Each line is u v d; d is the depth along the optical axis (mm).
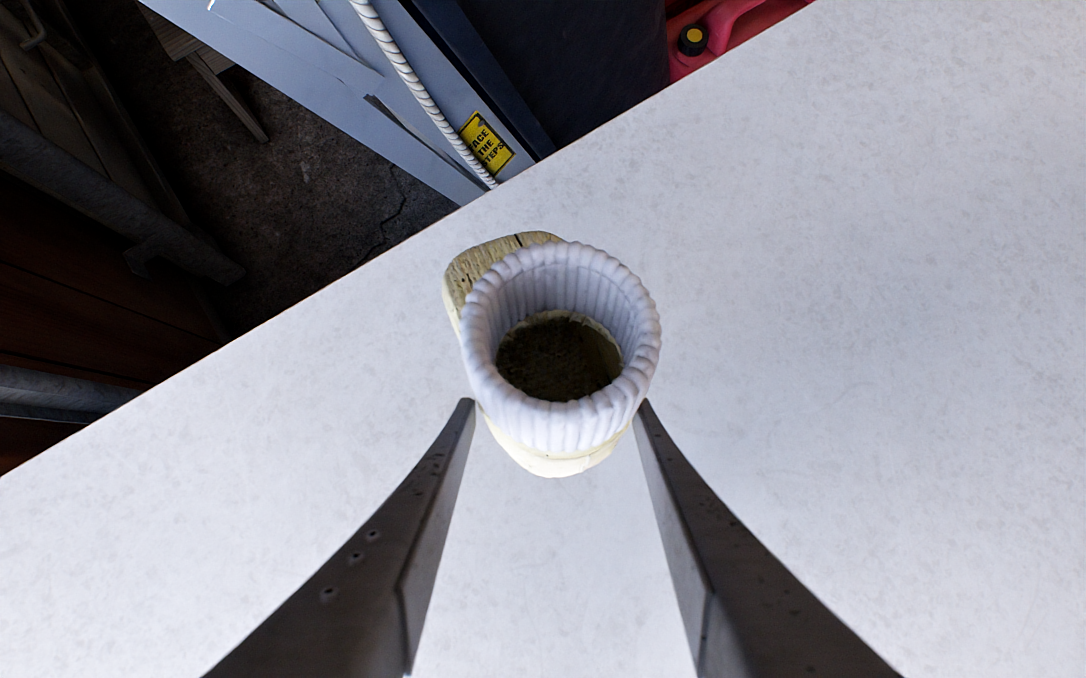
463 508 334
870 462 339
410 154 658
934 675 314
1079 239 369
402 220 1323
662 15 800
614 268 152
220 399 348
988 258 366
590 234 371
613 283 154
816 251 368
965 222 372
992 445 341
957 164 381
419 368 352
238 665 76
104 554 329
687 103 392
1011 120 388
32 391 489
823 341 355
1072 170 380
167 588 325
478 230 372
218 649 318
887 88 394
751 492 335
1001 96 392
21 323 669
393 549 101
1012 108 390
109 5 1455
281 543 330
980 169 380
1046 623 319
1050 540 329
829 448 341
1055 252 367
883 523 331
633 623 320
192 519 333
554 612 321
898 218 373
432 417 345
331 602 88
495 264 152
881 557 327
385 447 342
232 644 318
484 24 496
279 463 340
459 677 314
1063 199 375
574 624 320
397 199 1335
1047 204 374
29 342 662
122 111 1319
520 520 332
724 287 363
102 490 337
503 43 536
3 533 332
